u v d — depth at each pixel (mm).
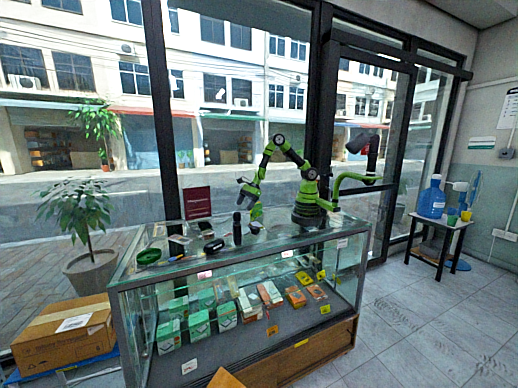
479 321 1442
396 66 1611
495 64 2010
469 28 2021
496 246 2102
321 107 1428
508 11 1791
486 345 1269
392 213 2021
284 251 808
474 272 2001
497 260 2098
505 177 2005
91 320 780
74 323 765
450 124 2285
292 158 949
